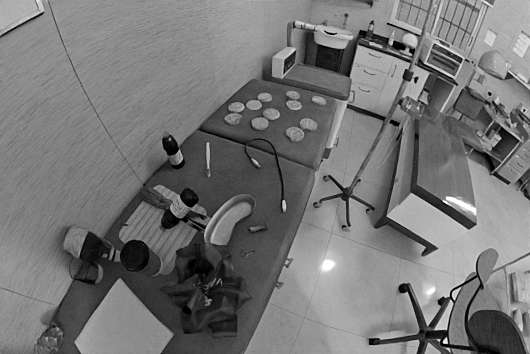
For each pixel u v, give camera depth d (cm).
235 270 47.2
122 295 41.9
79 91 35.5
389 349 76.0
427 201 86.6
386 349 76.4
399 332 81.7
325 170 165.0
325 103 103.2
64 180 38.2
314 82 123.2
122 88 48.4
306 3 176.6
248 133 86.5
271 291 49.0
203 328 36.9
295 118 94.2
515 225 109.9
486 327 23.5
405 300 94.2
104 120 46.4
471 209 73.9
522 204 125.8
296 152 79.1
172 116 74.5
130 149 59.8
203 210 61.8
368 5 164.3
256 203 64.1
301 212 63.3
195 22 63.6
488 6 76.1
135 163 63.8
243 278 47.3
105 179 52.7
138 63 50.0
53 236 36.2
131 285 45.1
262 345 85.4
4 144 19.2
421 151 102.9
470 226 71.6
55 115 31.1
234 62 101.7
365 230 129.0
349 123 209.9
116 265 48.2
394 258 113.8
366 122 213.1
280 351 83.0
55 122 31.7
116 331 35.1
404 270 107.4
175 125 78.2
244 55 108.3
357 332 86.4
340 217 136.5
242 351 38.0
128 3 36.2
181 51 64.6
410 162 126.4
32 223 29.1
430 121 127.5
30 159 26.9
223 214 60.5
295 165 74.6
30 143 26.1
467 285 52.3
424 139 111.1
